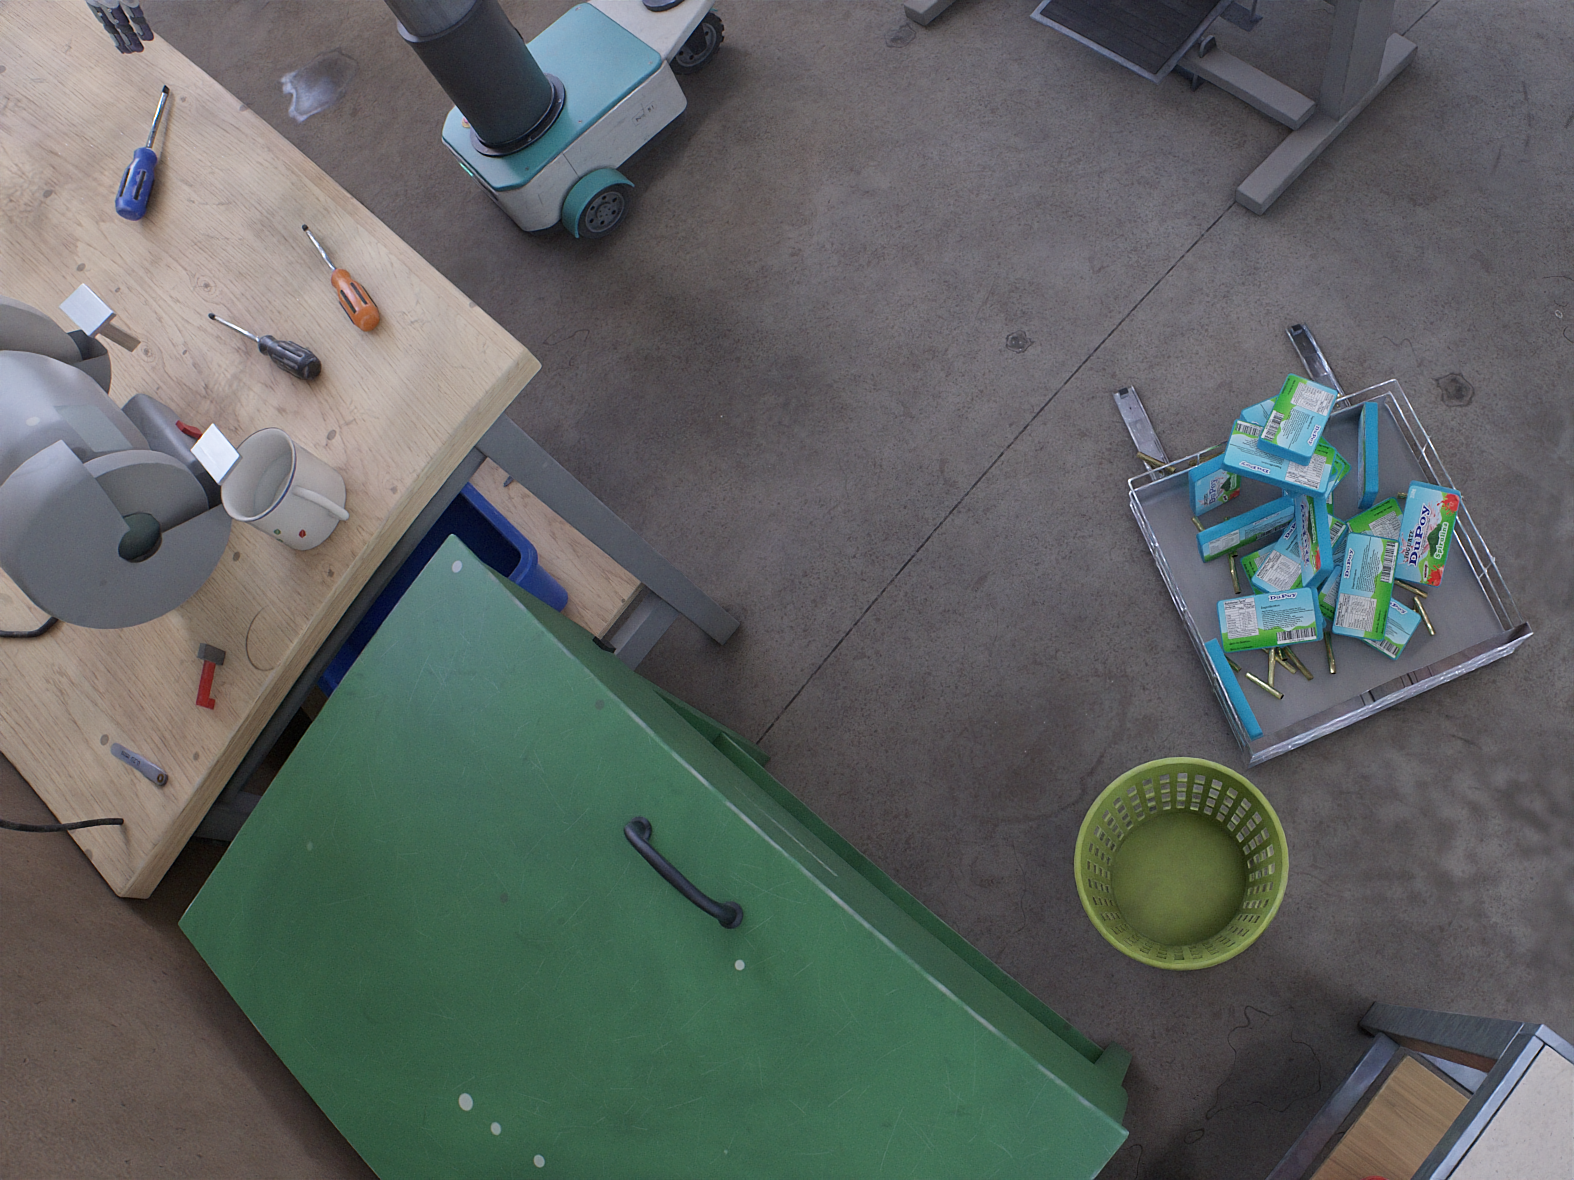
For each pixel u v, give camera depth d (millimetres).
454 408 968
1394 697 1773
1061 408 1895
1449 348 1923
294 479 865
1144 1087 1661
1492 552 1842
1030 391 1902
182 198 1039
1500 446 1883
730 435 1887
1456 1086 1660
